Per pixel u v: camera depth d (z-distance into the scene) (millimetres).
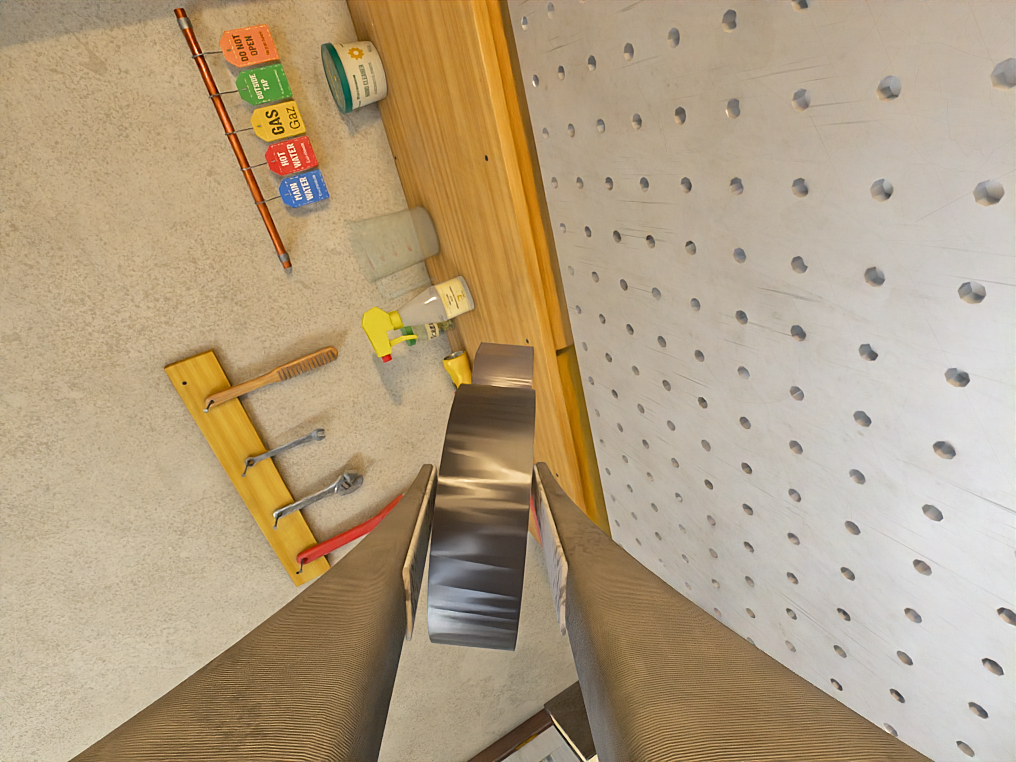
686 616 82
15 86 773
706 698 65
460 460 142
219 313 1006
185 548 1130
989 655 340
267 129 899
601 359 649
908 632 393
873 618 419
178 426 1041
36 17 758
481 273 868
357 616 83
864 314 326
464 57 626
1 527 958
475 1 565
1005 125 231
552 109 531
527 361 222
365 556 102
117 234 892
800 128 315
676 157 411
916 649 393
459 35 615
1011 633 321
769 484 467
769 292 384
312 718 63
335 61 848
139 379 981
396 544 108
